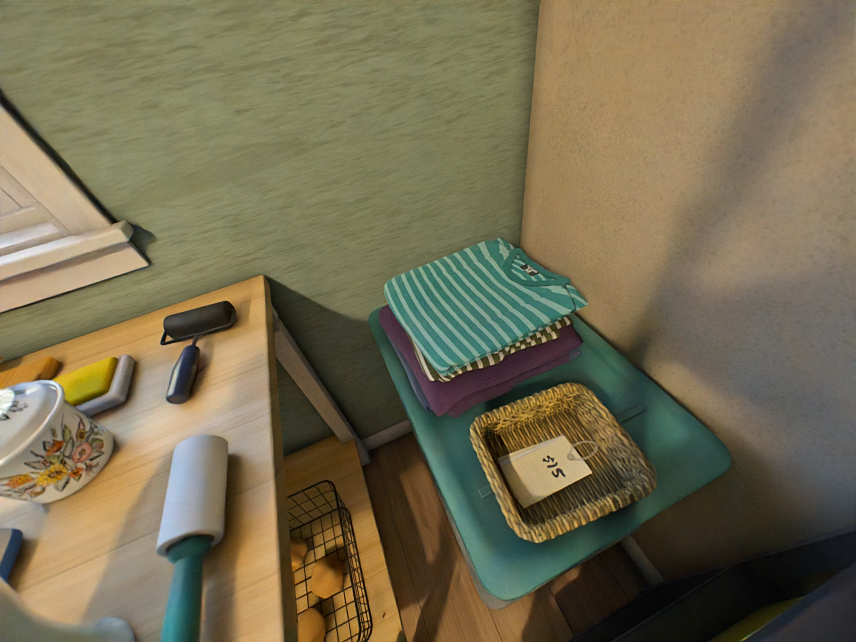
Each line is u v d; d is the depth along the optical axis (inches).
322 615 29.77
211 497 12.68
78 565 13.06
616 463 17.83
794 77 12.37
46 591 12.58
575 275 28.46
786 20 12.03
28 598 12.50
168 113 18.36
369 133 22.81
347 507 37.13
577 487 17.53
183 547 11.41
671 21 15.31
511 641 33.75
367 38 19.52
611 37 18.14
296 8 17.63
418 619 36.00
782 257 14.68
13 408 13.20
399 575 38.99
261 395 17.66
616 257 23.51
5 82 15.58
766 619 16.77
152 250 22.39
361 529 35.37
